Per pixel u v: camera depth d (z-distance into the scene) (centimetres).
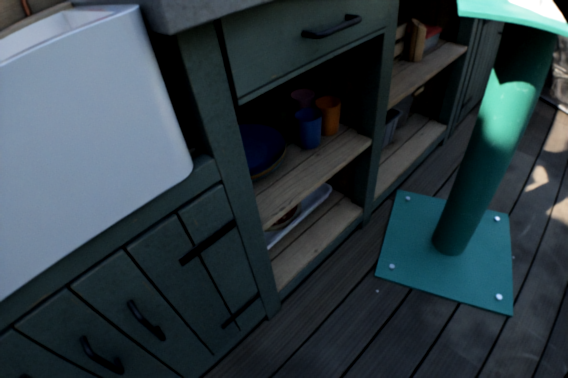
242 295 73.1
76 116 29.8
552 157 127.8
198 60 38.1
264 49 43.8
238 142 49.6
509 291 86.6
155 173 40.1
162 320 56.4
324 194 108.3
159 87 35.3
